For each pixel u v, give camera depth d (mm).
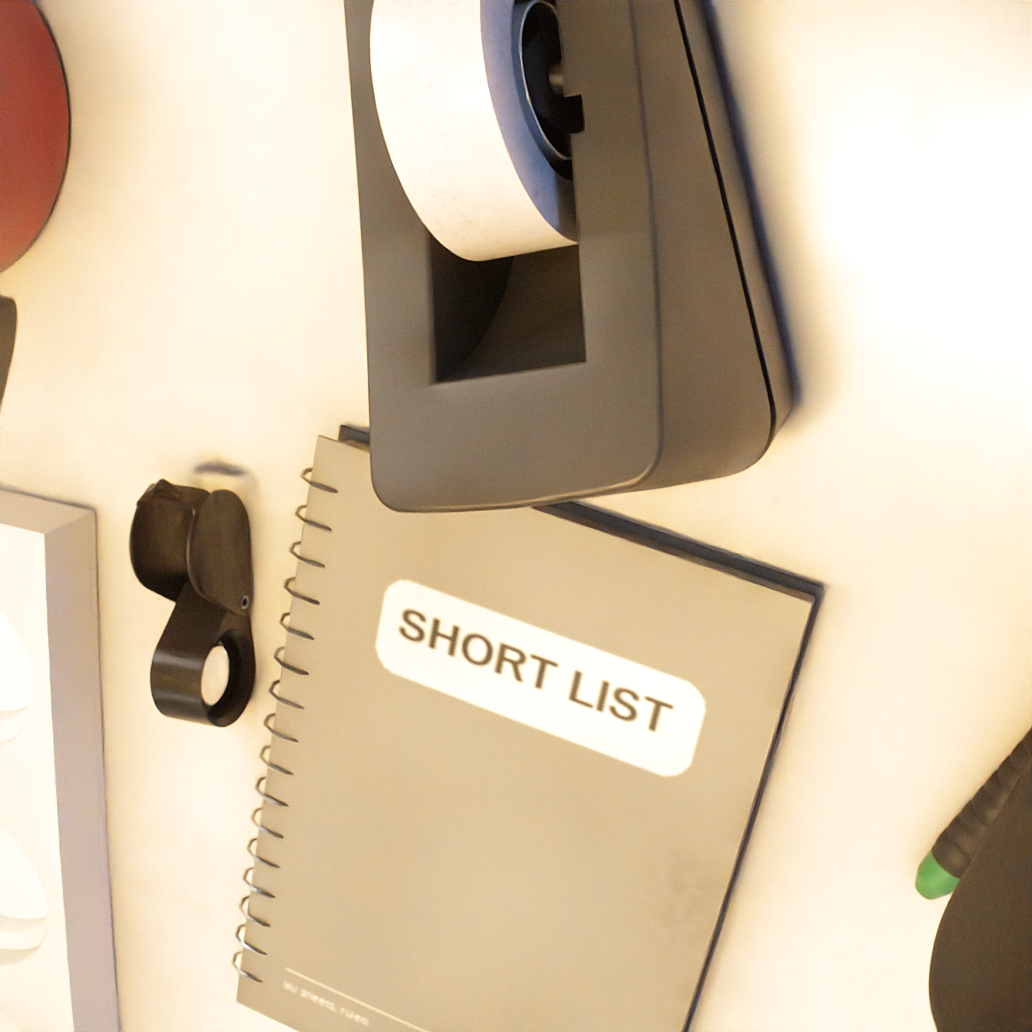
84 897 392
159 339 351
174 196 340
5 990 402
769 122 288
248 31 323
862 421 296
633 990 337
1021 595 293
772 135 288
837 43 279
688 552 315
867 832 317
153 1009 409
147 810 390
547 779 331
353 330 332
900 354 290
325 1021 373
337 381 337
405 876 352
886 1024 327
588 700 322
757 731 310
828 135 284
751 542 311
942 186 279
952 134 276
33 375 368
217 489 343
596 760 325
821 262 291
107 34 336
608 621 316
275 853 364
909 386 291
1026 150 271
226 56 327
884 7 274
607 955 337
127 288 351
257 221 334
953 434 290
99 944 401
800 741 318
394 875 353
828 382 297
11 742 376
